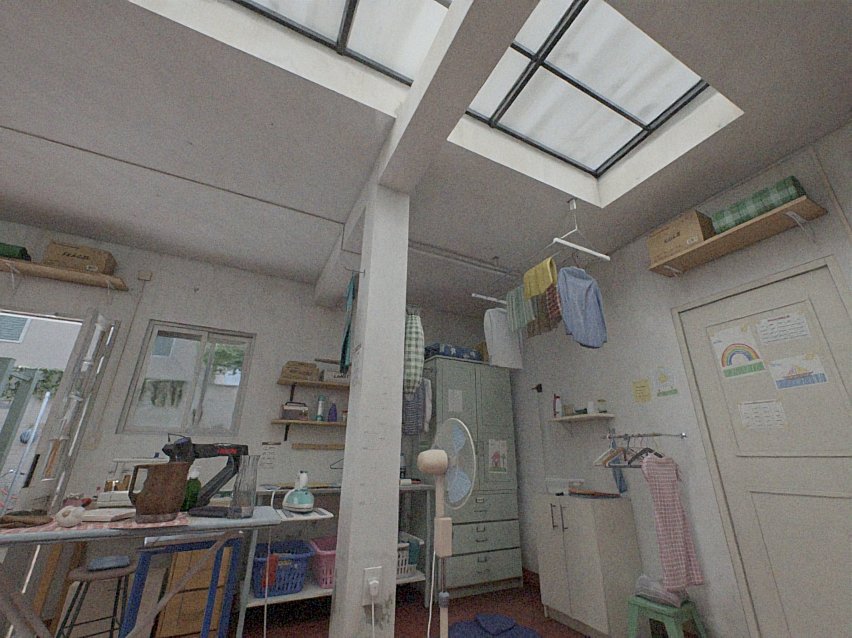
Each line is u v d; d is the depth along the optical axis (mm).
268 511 1398
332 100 1774
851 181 1828
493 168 2183
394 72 1922
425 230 2786
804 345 1898
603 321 2246
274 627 2384
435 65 1432
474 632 2308
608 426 2804
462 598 2899
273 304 3425
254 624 2424
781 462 1902
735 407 2119
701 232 2206
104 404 2638
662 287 2606
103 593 2176
